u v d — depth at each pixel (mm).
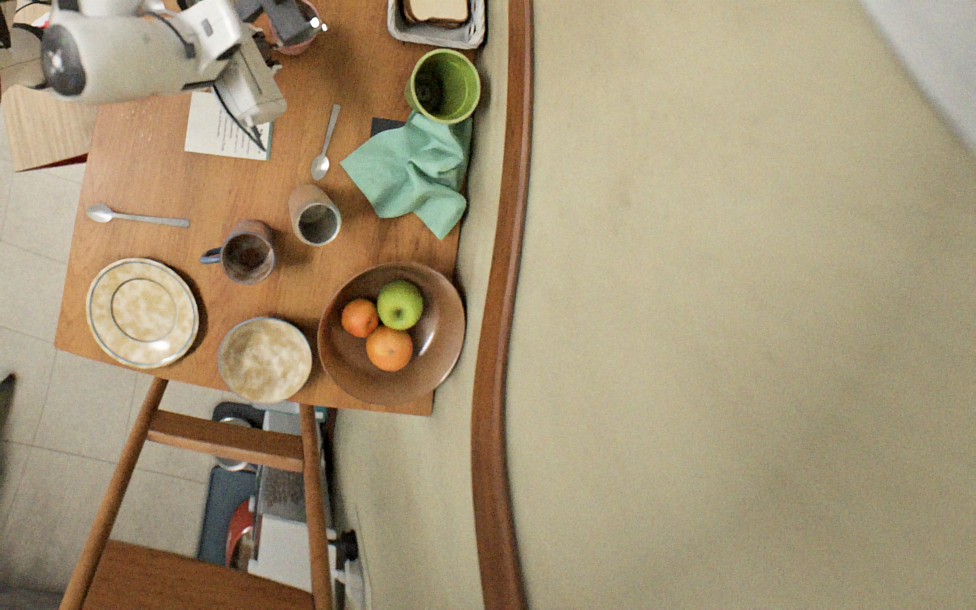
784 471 214
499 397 399
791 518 214
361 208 654
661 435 258
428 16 703
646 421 266
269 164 675
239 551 964
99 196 648
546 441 341
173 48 411
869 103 193
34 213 1272
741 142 235
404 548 557
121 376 1105
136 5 433
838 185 198
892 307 186
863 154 193
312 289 609
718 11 264
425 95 709
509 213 494
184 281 608
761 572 225
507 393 401
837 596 206
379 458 684
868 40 196
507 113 566
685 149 272
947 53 178
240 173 669
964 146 176
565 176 420
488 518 383
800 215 208
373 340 535
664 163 288
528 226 464
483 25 694
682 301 253
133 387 1095
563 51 479
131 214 641
